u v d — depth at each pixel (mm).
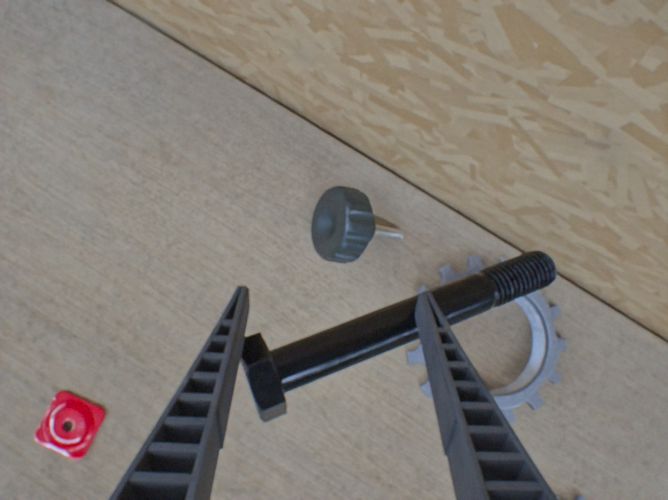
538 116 252
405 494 356
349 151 400
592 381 385
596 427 379
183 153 386
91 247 365
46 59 388
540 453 371
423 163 371
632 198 269
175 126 389
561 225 339
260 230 381
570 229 337
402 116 327
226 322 178
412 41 254
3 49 386
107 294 360
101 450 340
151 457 131
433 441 365
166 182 380
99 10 401
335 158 398
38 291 355
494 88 251
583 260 368
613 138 236
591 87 215
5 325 349
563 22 193
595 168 264
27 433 337
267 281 374
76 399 342
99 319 356
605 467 374
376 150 397
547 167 287
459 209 410
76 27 396
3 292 353
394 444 361
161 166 382
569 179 286
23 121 377
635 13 173
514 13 203
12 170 370
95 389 347
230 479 345
